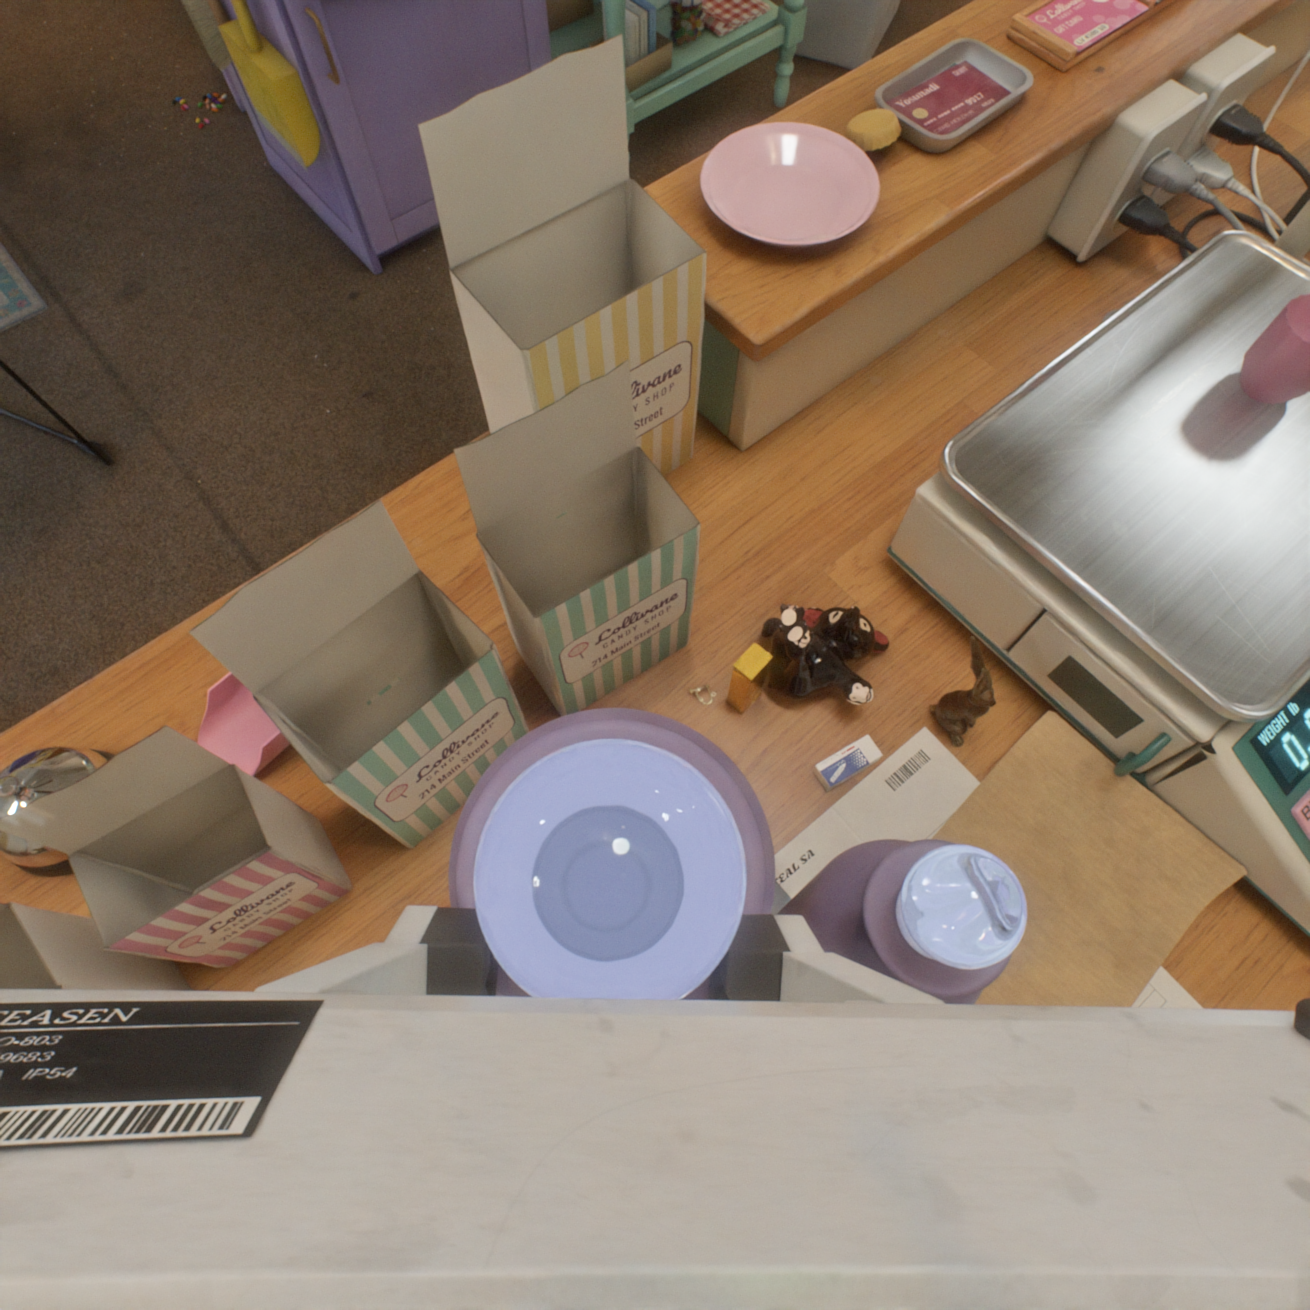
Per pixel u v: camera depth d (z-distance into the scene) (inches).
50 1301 2.06
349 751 21.05
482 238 19.20
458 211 18.28
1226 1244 2.37
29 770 20.22
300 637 16.39
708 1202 2.40
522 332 22.36
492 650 17.03
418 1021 3.26
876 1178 2.54
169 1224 2.24
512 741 21.23
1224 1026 3.55
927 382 27.91
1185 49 26.81
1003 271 30.08
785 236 22.98
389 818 18.92
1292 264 23.97
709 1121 2.76
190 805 17.69
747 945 4.98
